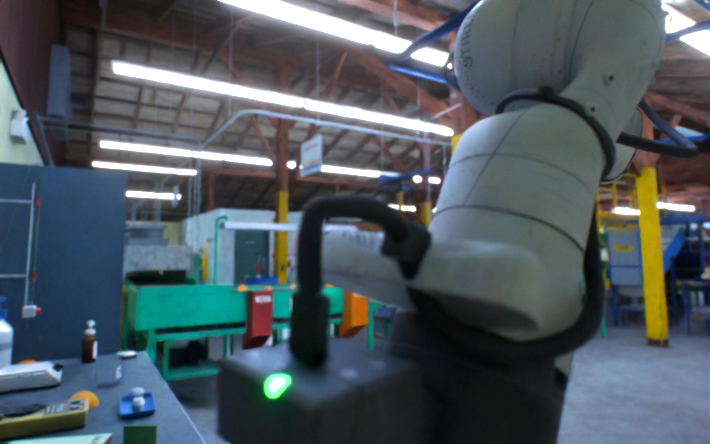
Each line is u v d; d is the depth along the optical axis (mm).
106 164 10628
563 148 191
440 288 131
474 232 180
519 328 138
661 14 210
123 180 1978
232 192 14739
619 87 200
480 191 190
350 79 9589
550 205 181
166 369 3577
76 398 1135
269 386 108
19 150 3493
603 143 198
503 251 127
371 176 15443
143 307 3501
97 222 1911
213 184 12468
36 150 4663
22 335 1742
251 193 15057
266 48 8665
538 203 180
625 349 5938
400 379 118
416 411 124
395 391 117
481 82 245
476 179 194
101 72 8806
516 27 227
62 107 6122
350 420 104
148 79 9210
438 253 138
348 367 121
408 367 124
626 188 11668
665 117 9252
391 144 13187
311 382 109
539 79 228
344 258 162
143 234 5787
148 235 5808
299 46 8688
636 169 6332
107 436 925
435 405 149
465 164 204
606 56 196
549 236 176
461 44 247
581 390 4180
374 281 152
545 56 222
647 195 6290
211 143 11787
